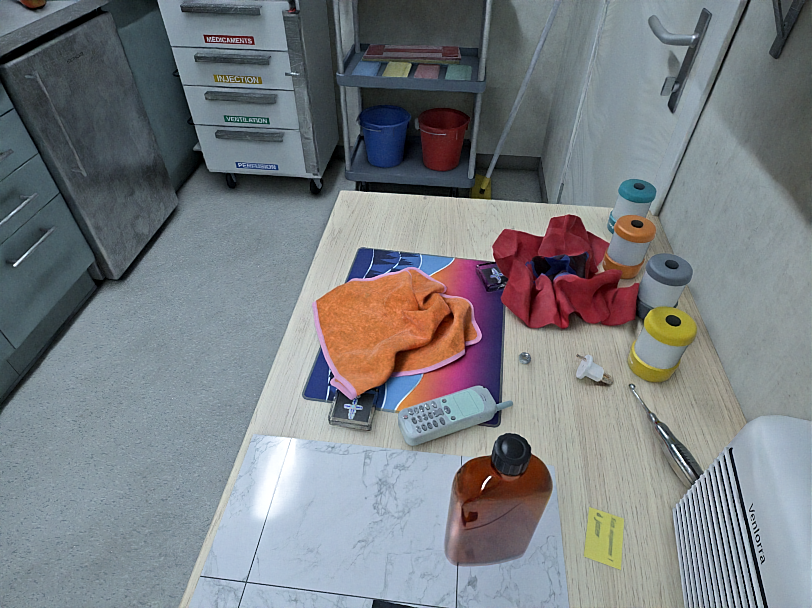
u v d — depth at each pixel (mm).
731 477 456
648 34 1199
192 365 1712
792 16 665
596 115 1600
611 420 694
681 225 948
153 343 1783
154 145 2123
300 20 1888
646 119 1167
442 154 2303
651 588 543
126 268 2006
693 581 493
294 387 732
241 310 1904
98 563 1258
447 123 2400
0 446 1490
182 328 1836
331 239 989
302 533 583
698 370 758
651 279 788
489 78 2369
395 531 585
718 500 473
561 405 712
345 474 635
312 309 848
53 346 1771
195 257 2131
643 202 933
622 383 740
